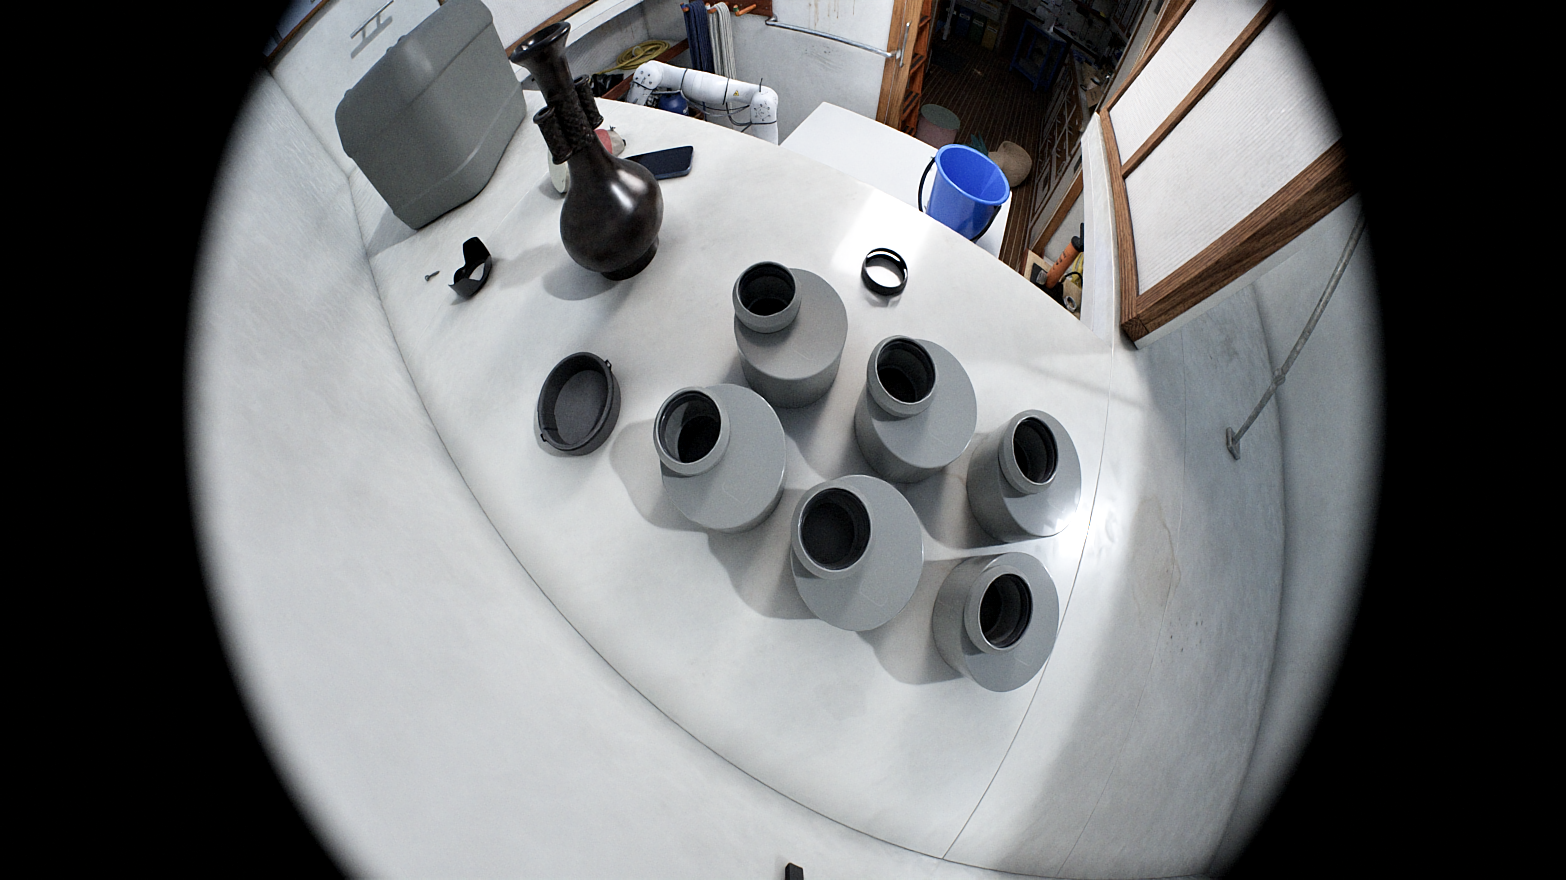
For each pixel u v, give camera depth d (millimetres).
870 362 303
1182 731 206
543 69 211
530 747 136
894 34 1188
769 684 292
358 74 592
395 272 490
